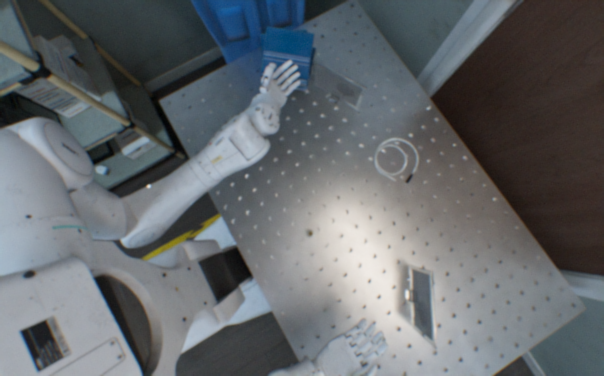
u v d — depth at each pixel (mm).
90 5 1120
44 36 1132
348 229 750
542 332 697
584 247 770
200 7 820
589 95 573
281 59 762
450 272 726
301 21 1015
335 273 728
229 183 777
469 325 701
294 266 733
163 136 1470
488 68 750
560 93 621
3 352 146
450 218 753
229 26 954
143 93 1519
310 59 757
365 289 720
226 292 624
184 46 1543
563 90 612
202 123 812
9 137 264
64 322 174
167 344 305
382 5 1001
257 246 743
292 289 722
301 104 820
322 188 772
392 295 717
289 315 710
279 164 786
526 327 699
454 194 765
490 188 768
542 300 711
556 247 859
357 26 869
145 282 328
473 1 690
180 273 443
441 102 989
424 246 739
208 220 1553
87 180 329
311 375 484
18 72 702
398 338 697
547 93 646
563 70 592
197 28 1483
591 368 999
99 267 262
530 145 757
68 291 186
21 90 894
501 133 823
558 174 727
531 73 655
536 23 592
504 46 680
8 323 154
